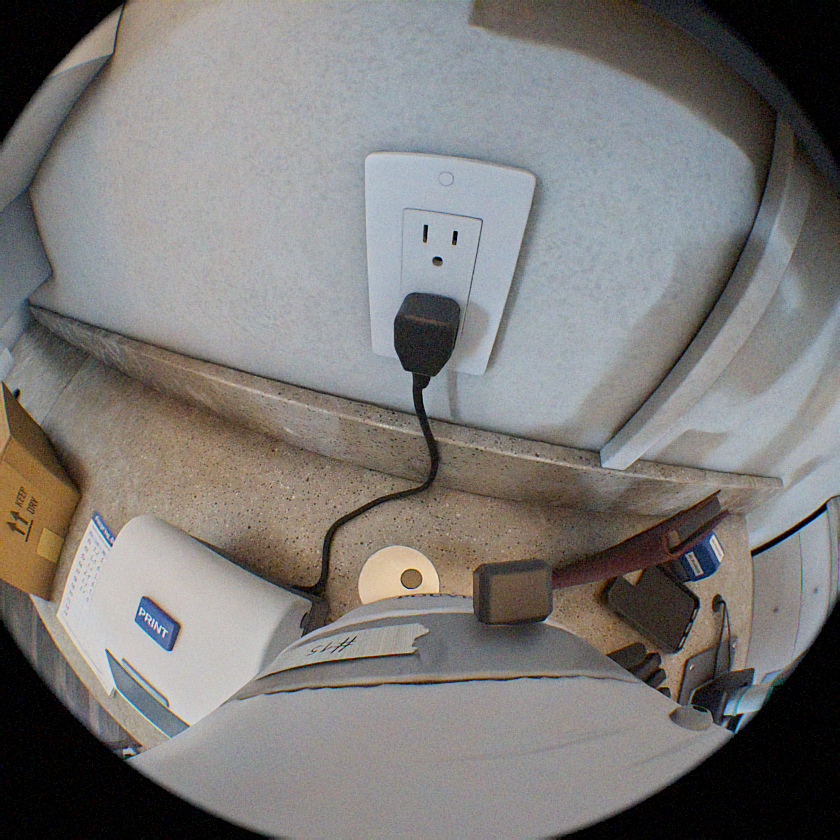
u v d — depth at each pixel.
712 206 0.066
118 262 0.178
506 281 0.123
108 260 0.178
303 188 0.118
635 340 0.133
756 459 0.160
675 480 0.187
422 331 0.125
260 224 0.136
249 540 0.226
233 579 0.118
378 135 0.094
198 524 0.225
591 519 0.253
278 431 0.282
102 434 0.267
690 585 0.178
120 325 0.267
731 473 0.183
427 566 0.120
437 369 0.140
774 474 0.164
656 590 0.183
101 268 0.189
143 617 0.071
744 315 0.078
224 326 0.210
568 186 0.092
